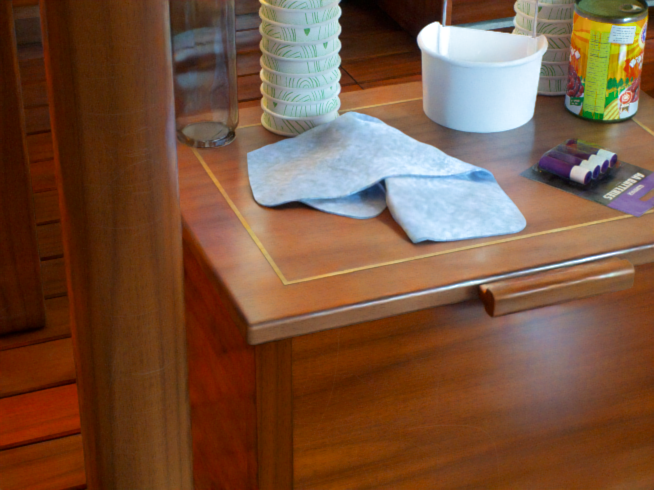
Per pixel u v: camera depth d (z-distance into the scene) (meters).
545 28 1.527
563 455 1.403
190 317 1.422
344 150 1.392
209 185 1.385
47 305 2.092
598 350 1.354
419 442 1.328
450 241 1.296
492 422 1.349
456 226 1.310
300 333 1.202
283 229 1.313
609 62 1.472
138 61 1.062
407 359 1.277
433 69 1.476
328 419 1.276
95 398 1.207
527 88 1.478
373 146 1.387
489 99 1.464
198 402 1.456
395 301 1.221
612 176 1.401
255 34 2.968
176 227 1.158
